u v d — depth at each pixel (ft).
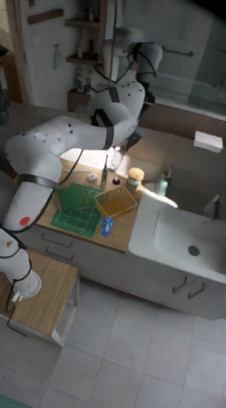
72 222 3.589
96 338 5.294
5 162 5.111
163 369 4.915
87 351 5.143
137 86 1.814
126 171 4.097
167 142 3.337
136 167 3.942
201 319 5.492
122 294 5.851
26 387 4.729
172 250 3.844
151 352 5.117
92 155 4.070
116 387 4.740
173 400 4.565
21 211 1.544
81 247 3.826
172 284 3.765
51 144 1.592
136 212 3.705
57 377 4.849
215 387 4.657
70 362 5.018
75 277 3.321
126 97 1.808
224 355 5.020
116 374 4.881
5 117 3.669
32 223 1.687
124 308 5.663
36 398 4.616
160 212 3.816
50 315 3.034
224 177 3.441
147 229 3.532
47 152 1.448
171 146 3.366
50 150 1.610
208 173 3.500
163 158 3.595
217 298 3.612
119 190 3.956
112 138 1.725
